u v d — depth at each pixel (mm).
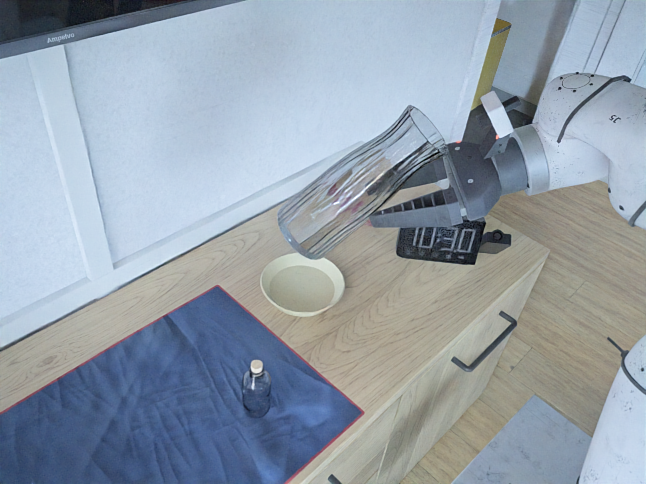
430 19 1247
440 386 1035
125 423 770
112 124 803
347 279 1013
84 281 903
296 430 783
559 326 1808
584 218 2254
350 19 1055
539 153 598
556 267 2020
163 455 741
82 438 749
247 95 964
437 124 1533
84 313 908
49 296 874
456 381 1118
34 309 853
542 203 2308
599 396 1617
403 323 946
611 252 2108
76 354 848
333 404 819
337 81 1122
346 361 878
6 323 829
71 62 714
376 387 847
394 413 892
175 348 869
